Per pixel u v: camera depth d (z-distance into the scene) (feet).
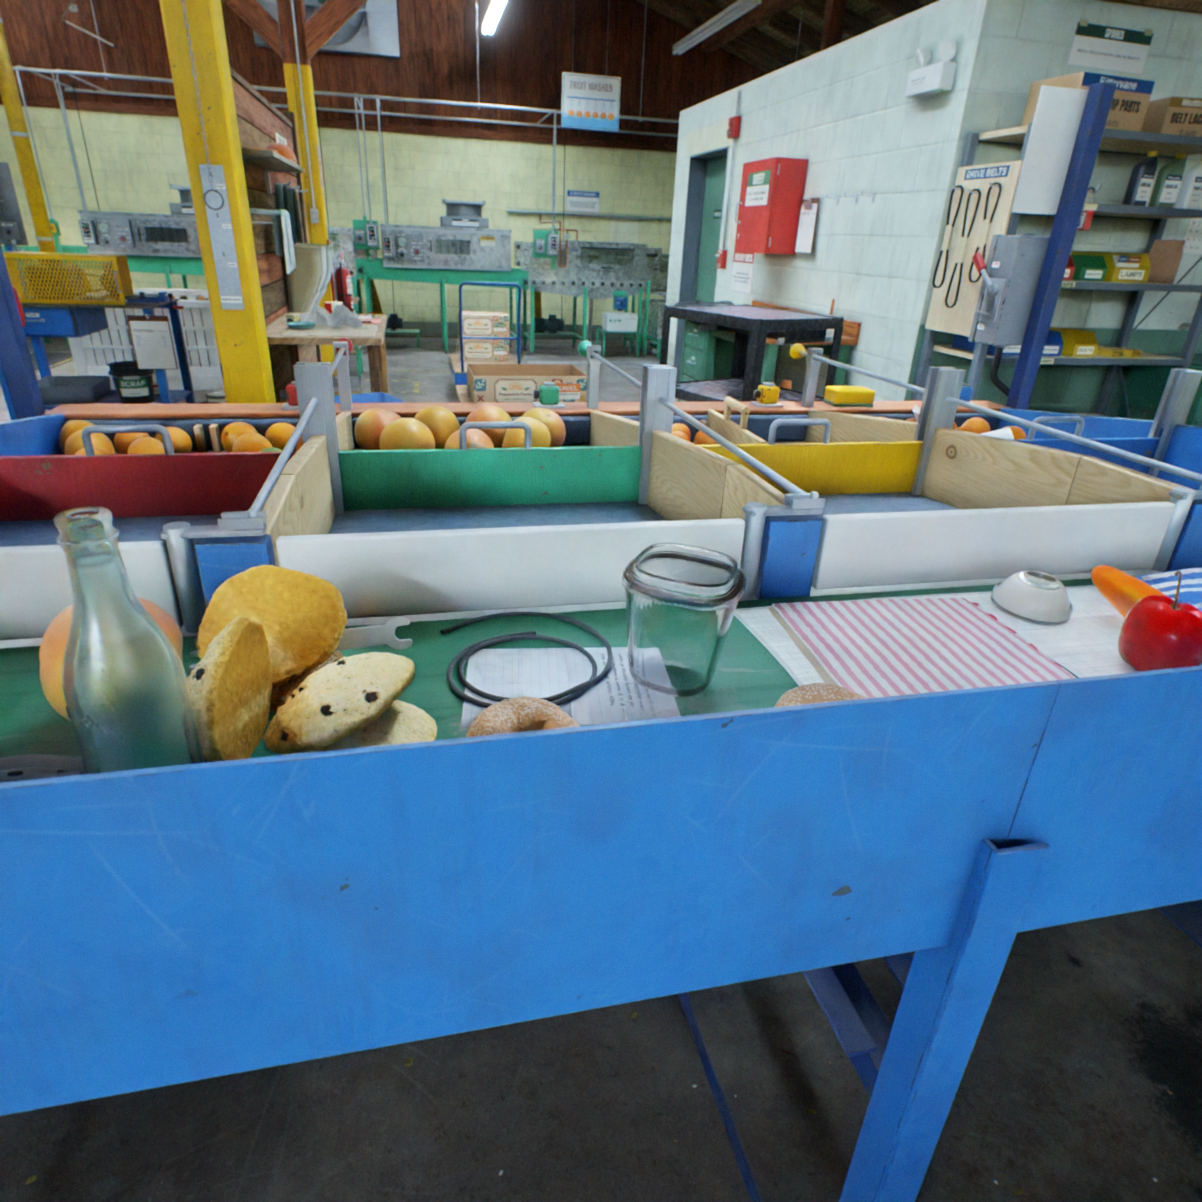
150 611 1.879
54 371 23.684
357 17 29.141
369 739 1.764
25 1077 1.488
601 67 31.954
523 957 1.653
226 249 10.791
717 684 2.228
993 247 6.478
